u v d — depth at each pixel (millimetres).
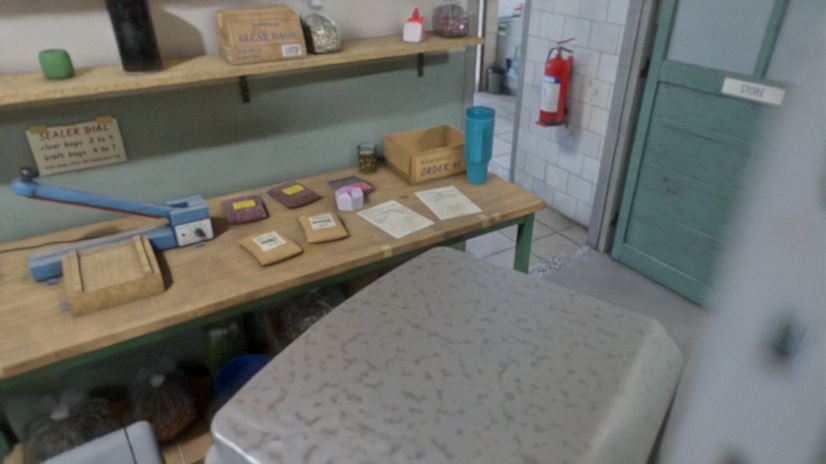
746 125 2386
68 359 1274
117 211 1503
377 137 2128
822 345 136
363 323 1152
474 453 874
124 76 1461
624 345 1092
